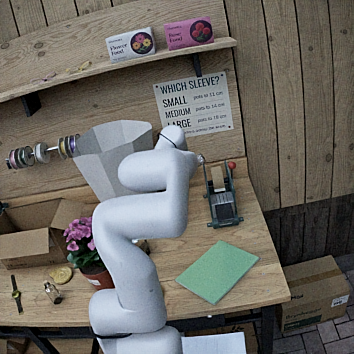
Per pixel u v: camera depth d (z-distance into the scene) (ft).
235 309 2.904
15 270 3.888
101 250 1.773
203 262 3.435
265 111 4.444
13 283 3.652
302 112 4.447
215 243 3.712
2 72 4.012
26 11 3.664
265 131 4.598
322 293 4.980
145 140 3.691
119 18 3.734
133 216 1.827
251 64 4.108
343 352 4.620
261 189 5.097
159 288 1.899
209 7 3.678
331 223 5.495
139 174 2.074
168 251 3.760
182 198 1.888
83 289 3.426
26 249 3.481
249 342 4.661
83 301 3.263
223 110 4.375
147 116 4.412
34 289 3.524
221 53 3.981
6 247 3.521
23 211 4.215
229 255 3.446
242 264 3.287
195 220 4.168
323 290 5.026
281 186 5.077
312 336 5.101
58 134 4.521
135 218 1.823
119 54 3.554
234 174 4.800
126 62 3.524
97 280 3.196
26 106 3.882
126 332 1.899
